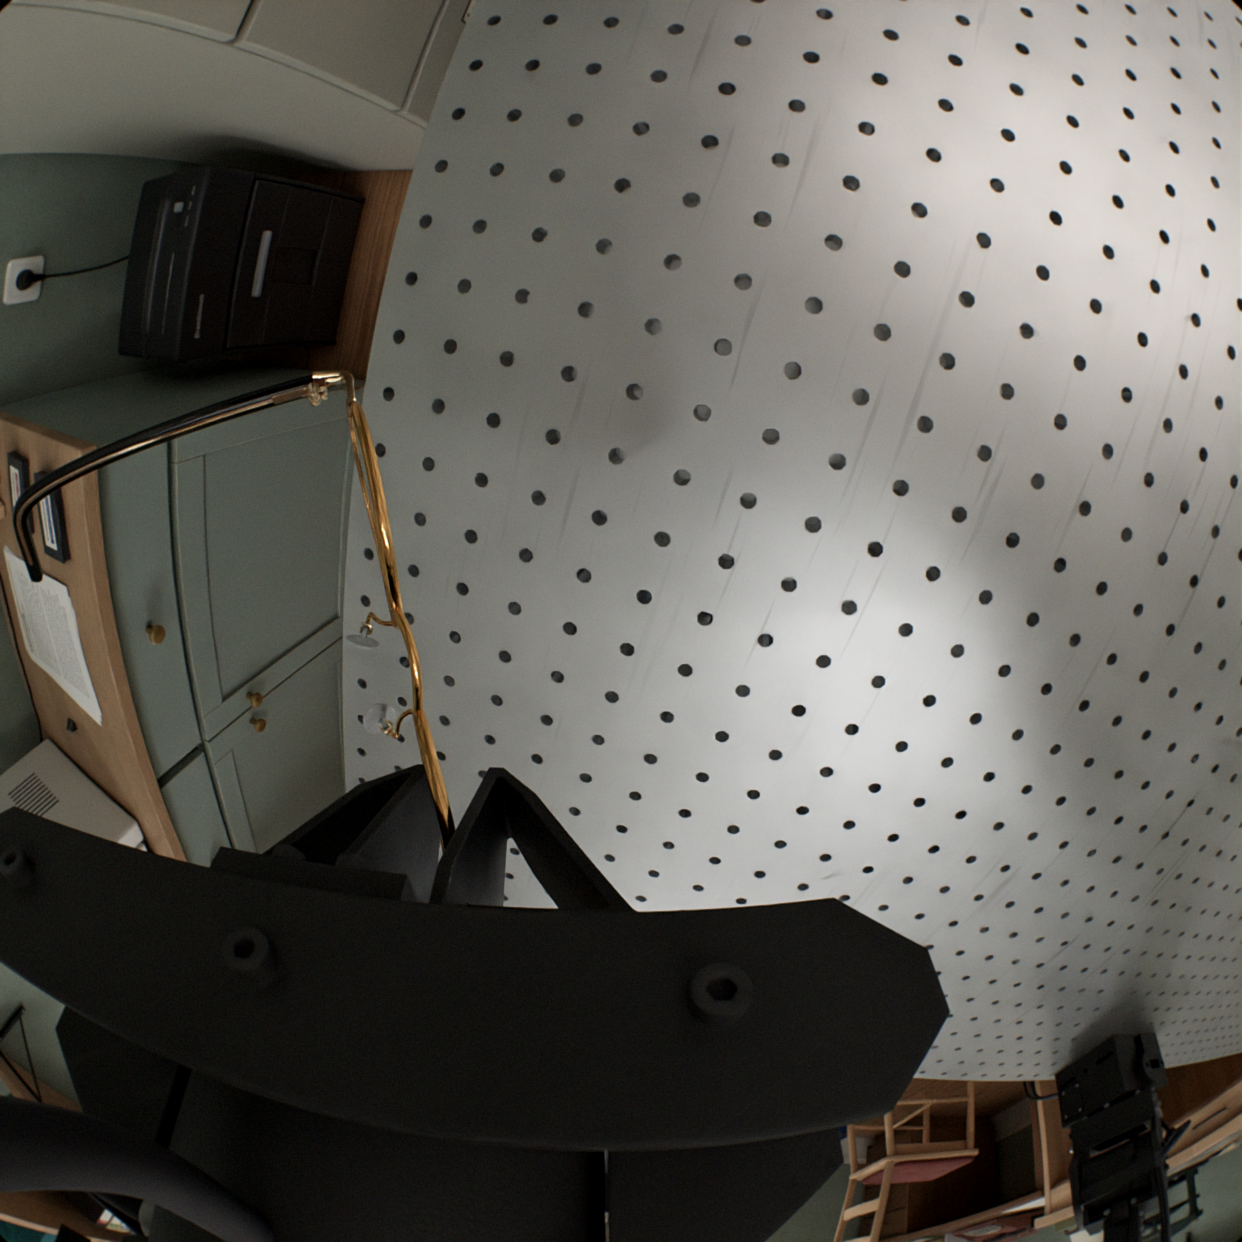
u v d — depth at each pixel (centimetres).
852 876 27.1
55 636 58.7
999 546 19.1
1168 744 19.8
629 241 17.8
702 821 27.6
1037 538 18.5
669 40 13.8
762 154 15.4
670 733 25.8
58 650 59.9
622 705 25.8
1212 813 20.3
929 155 14.3
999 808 23.5
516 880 32.9
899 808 24.8
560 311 19.5
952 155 13.5
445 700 28.1
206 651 77.9
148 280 61.9
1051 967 27.4
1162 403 14.7
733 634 23.2
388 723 11.6
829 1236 160.2
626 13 13.4
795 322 17.8
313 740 120.6
